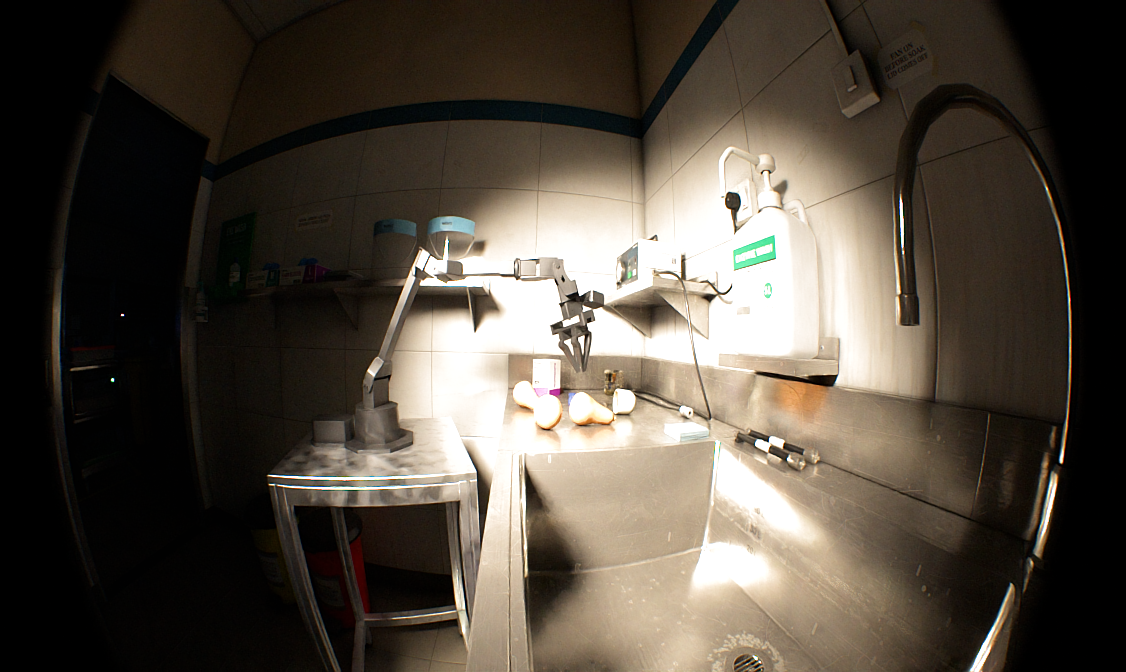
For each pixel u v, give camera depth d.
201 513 0.847
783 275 0.424
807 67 0.383
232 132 0.933
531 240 1.288
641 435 0.674
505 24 1.225
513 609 0.201
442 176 1.215
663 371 1.151
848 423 0.375
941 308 0.195
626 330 1.366
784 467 0.436
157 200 1.352
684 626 0.406
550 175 1.291
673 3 0.880
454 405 1.259
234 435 1.038
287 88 1.013
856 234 0.358
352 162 1.134
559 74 1.283
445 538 1.266
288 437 1.118
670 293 0.850
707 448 0.615
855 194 0.346
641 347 1.380
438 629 1.039
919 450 0.221
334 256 1.142
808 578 0.316
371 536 1.205
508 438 0.629
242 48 0.767
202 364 0.969
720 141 0.752
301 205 1.092
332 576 0.845
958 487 0.137
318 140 1.087
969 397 0.141
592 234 1.329
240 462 1.047
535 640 0.396
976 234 0.113
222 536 0.912
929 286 0.216
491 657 0.155
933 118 0.091
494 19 1.214
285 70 0.993
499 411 1.290
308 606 0.421
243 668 0.395
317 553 0.814
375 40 1.107
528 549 0.555
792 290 0.419
